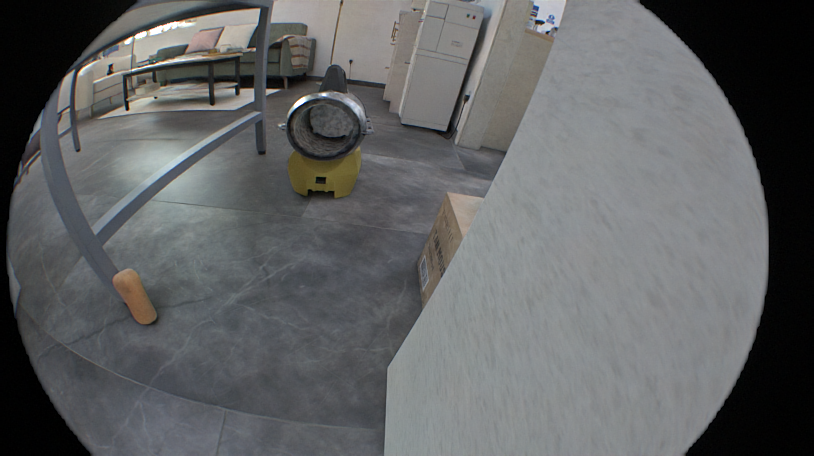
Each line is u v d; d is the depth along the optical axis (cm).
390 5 220.0
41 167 82.6
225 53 154.8
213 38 209.5
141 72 134.2
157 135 118.6
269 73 218.1
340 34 247.7
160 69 136.8
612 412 5.2
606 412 5.4
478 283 16.1
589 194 8.2
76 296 43.8
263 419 38.4
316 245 73.3
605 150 7.4
